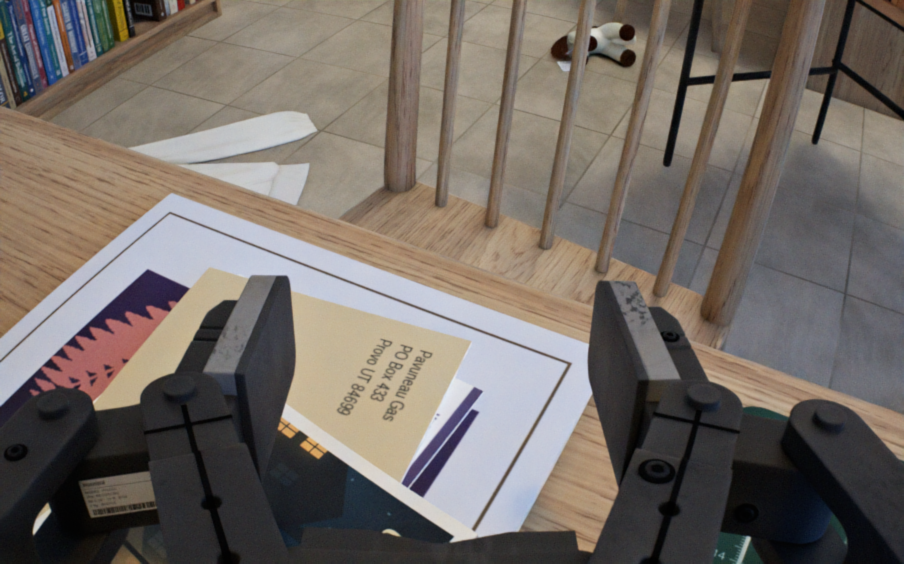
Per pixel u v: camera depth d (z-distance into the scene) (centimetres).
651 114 189.2
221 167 167.1
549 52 214.5
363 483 21.3
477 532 20.7
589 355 15.2
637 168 170.4
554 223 75.9
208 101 192.4
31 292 28.1
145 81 202.6
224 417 9.9
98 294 27.5
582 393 24.5
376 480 21.4
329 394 23.9
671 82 203.3
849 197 165.1
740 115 191.2
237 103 191.1
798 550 10.3
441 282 28.9
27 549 8.2
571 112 69.2
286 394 14.3
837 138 185.3
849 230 155.6
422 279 29.0
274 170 166.6
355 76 201.6
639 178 167.4
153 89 198.7
